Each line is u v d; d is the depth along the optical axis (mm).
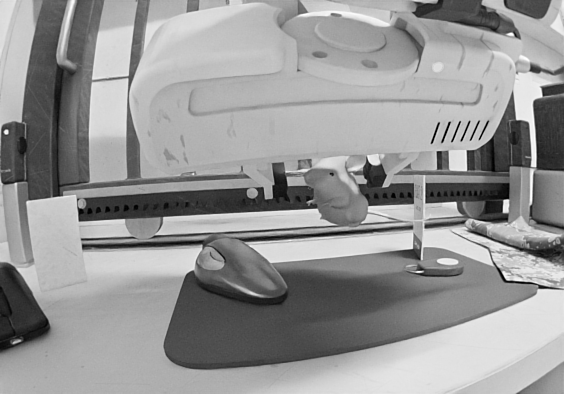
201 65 99
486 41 118
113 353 139
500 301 173
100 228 543
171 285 250
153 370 130
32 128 313
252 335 162
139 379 121
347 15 135
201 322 177
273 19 112
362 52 114
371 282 237
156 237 390
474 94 137
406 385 115
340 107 137
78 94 330
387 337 152
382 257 304
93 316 180
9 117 435
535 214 414
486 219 481
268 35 104
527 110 742
